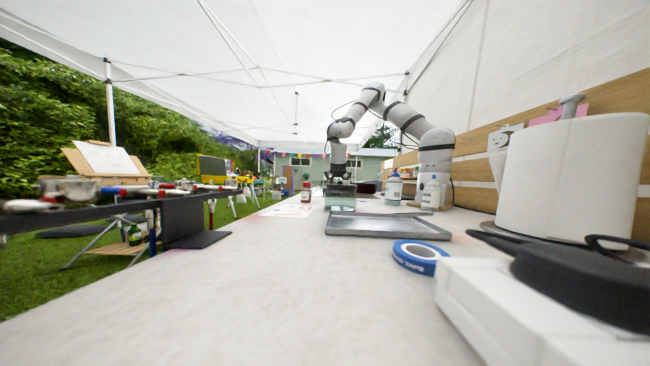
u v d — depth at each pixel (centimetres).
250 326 8.3
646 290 5.1
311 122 360.8
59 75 223.1
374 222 29.1
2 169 181.8
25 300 69.9
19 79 195.9
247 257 15.3
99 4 108.3
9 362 6.4
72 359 6.6
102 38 128.2
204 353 7.0
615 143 17.7
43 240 132.6
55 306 9.1
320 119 350.3
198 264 13.8
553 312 6.0
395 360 7.0
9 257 106.3
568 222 19.9
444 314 9.5
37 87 210.8
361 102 58.3
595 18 39.8
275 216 31.2
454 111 86.1
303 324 8.5
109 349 7.0
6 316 63.0
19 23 103.6
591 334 5.2
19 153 183.0
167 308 9.2
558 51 46.2
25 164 186.9
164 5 116.9
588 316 5.8
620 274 5.7
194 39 144.3
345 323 8.7
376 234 21.6
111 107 148.8
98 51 137.8
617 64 36.2
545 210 21.3
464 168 52.8
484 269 8.9
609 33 37.6
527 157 23.1
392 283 12.2
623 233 17.7
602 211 18.2
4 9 102.4
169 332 7.8
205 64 171.8
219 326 8.2
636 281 5.3
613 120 17.8
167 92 201.3
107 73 143.4
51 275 89.9
